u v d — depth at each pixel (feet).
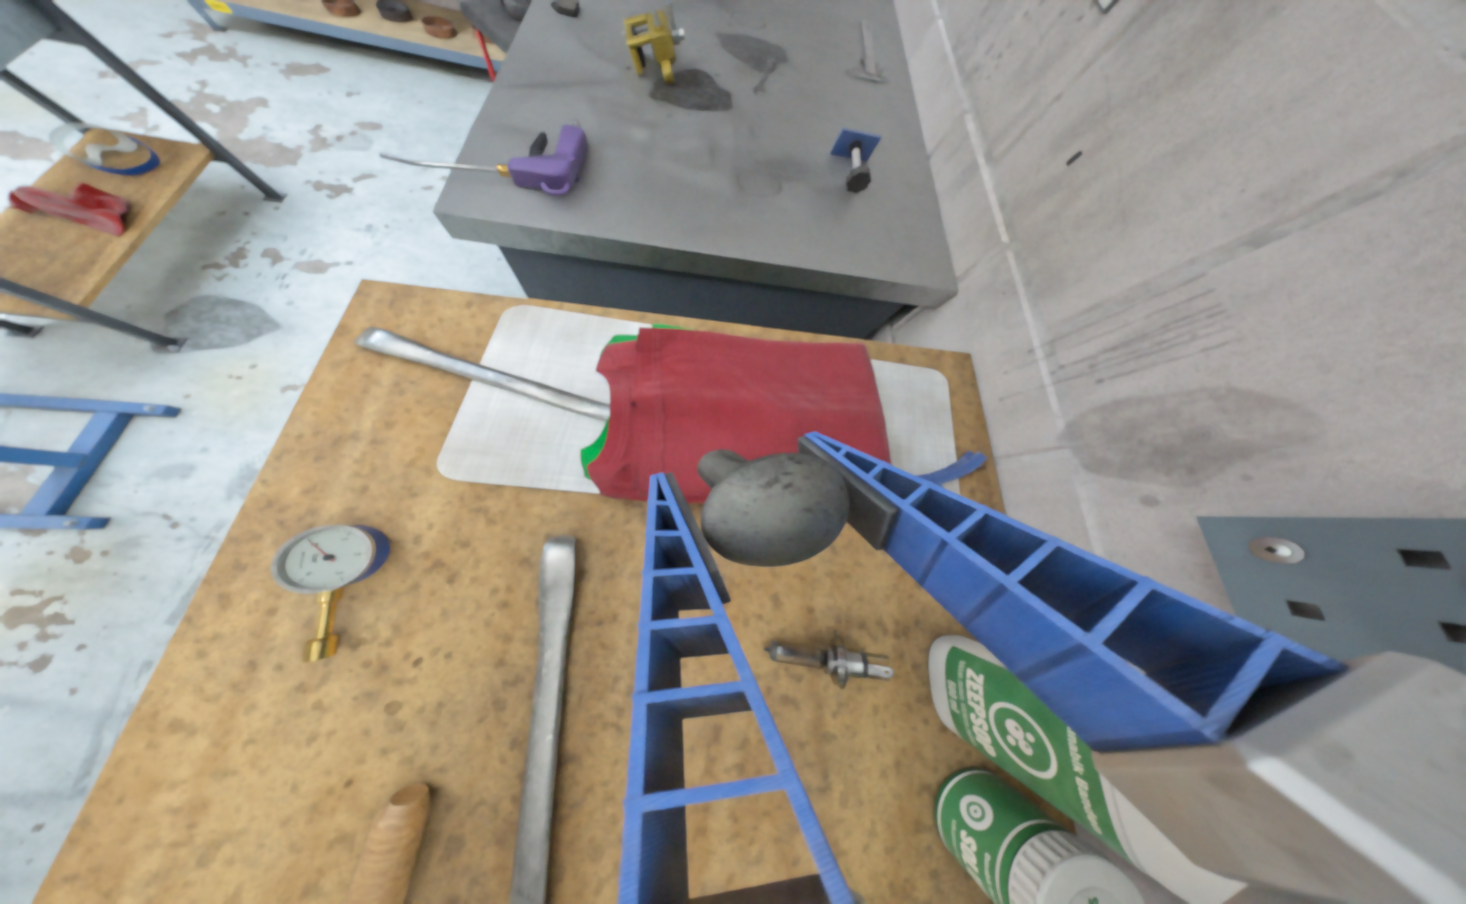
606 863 0.731
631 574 0.921
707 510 0.204
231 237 3.962
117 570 2.870
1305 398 0.657
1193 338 0.808
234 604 0.769
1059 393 1.086
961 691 0.852
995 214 1.376
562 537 0.902
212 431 3.305
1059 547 0.166
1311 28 0.701
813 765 0.848
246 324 3.677
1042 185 1.201
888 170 1.700
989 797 0.806
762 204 1.473
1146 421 0.869
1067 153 1.133
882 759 0.876
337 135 4.668
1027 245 1.226
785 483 0.195
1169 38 0.916
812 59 1.923
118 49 4.545
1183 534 0.786
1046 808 0.900
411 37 4.971
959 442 1.236
